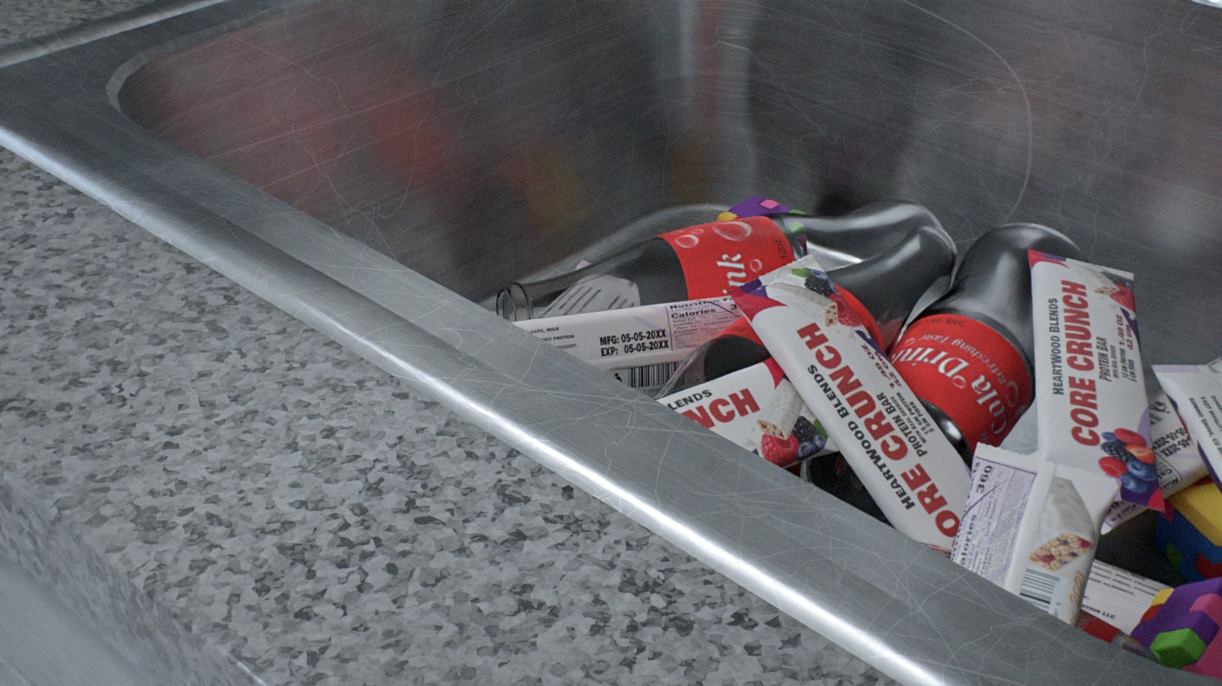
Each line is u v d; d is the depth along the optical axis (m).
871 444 0.595
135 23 0.633
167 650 0.365
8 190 0.522
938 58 0.747
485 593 0.359
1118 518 0.584
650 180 0.847
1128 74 0.686
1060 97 0.711
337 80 0.680
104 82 0.588
